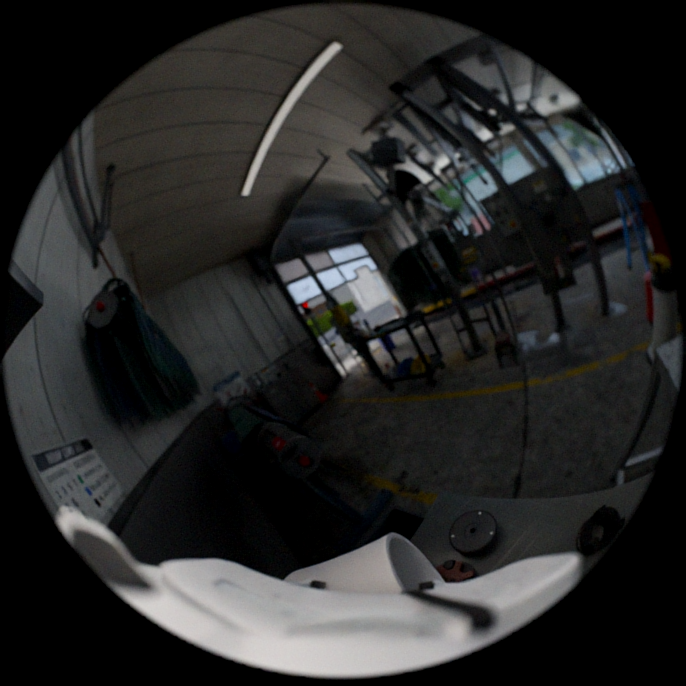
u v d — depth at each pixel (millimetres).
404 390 2436
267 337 3754
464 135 900
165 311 2604
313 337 4081
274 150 1579
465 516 164
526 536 82
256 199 2358
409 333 1960
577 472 303
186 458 858
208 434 2012
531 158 1882
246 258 3843
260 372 3387
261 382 3455
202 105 459
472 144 925
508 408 1106
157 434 690
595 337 705
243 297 3633
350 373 4428
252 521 905
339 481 1504
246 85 478
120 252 1173
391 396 2494
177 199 1348
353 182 3235
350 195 3738
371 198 4337
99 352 348
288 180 2327
